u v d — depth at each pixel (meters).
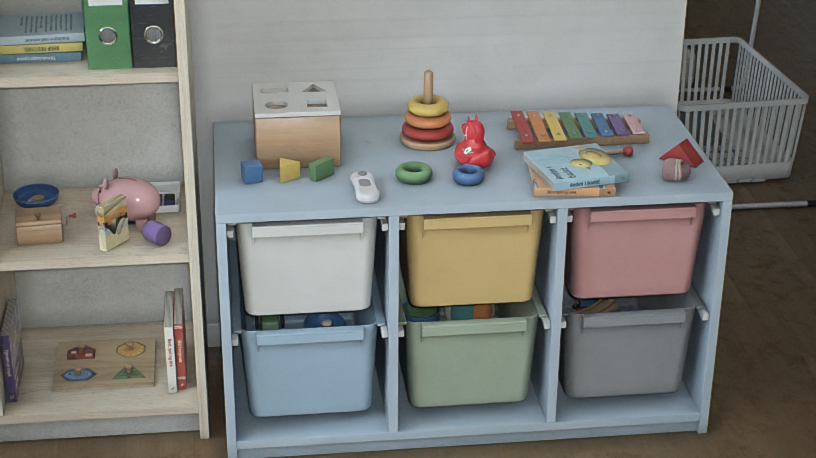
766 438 3.089
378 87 3.185
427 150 3.026
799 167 4.297
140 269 3.272
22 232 2.918
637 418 3.067
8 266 2.874
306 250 2.846
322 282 2.884
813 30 5.357
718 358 3.366
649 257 2.947
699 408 3.084
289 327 3.313
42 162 3.140
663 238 2.929
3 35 2.774
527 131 3.054
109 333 3.282
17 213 2.946
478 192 2.857
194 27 3.080
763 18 5.469
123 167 3.166
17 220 2.919
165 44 2.753
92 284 3.274
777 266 3.759
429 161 2.982
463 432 3.030
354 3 3.100
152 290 3.297
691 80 4.574
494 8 3.141
